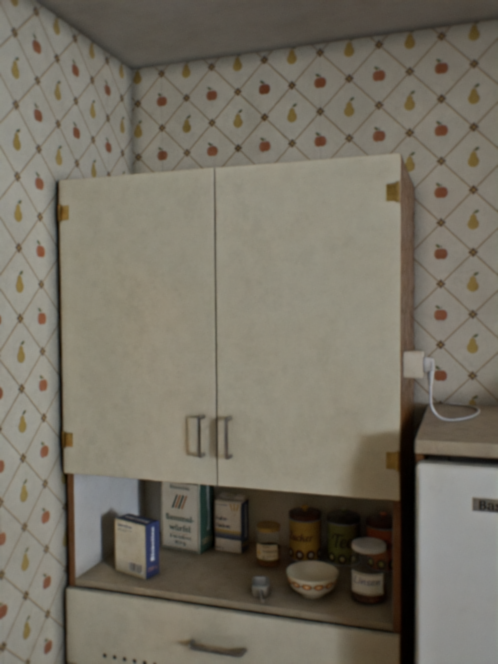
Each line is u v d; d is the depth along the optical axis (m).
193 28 1.850
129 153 2.155
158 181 1.651
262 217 1.568
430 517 1.339
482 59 1.822
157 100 2.138
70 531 1.795
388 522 1.824
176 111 2.118
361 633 1.529
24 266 1.642
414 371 1.553
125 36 1.901
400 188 1.478
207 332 1.624
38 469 1.699
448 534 1.329
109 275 1.705
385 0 1.690
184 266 1.637
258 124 2.033
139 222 1.672
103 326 1.716
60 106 1.785
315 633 1.565
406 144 1.895
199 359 1.633
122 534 1.832
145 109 2.153
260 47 1.988
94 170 1.951
